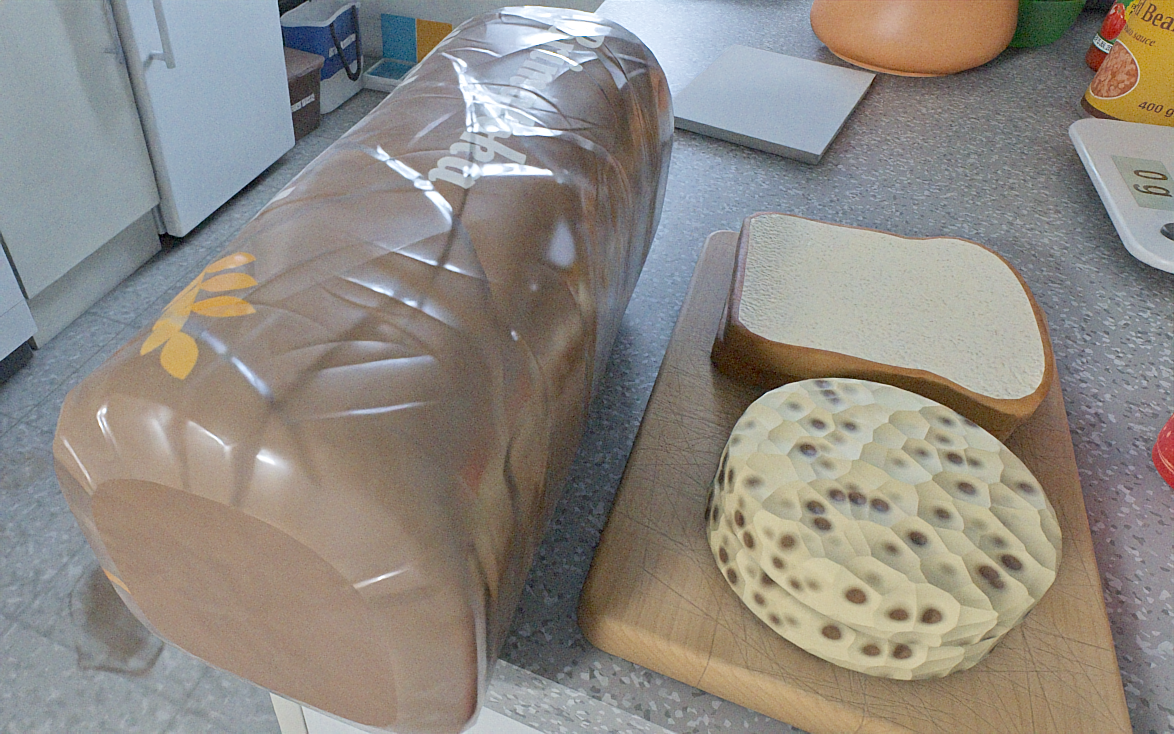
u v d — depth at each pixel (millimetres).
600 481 303
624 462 310
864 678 226
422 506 159
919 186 465
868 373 287
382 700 198
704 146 504
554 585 270
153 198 1887
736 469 237
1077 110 534
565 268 226
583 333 234
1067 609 241
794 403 255
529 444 201
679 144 506
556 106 270
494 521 181
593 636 248
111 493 184
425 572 161
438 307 191
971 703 220
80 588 1296
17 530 1383
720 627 238
